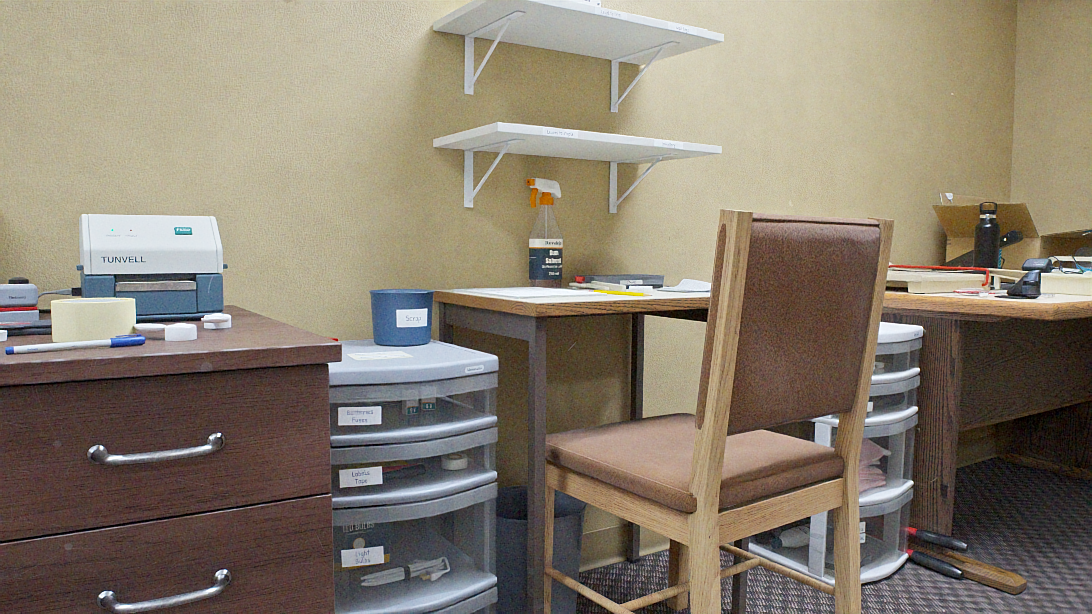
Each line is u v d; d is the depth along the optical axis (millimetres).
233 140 1536
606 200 2040
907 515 2174
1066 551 2192
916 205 2790
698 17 2163
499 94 1847
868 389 1438
